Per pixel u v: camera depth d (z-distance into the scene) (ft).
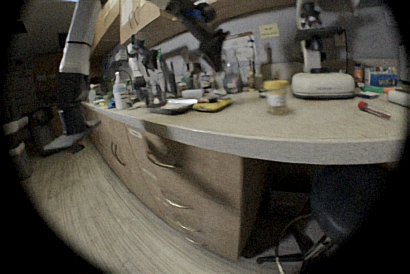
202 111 1.099
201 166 0.880
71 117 0.638
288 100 1.046
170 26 2.709
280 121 0.650
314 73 1.031
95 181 3.322
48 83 6.786
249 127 0.651
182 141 0.804
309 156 0.408
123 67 5.510
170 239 1.722
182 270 1.046
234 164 0.717
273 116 0.743
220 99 1.184
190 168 0.957
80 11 0.601
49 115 4.628
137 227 1.928
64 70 0.587
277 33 2.037
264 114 0.807
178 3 1.004
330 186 0.701
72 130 0.637
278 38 2.055
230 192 0.783
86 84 0.781
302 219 1.637
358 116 0.438
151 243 1.572
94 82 10.194
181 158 0.990
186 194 1.112
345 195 0.533
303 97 0.973
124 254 1.176
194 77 2.116
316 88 0.873
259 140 0.524
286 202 1.843
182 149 0.953
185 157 0.957
